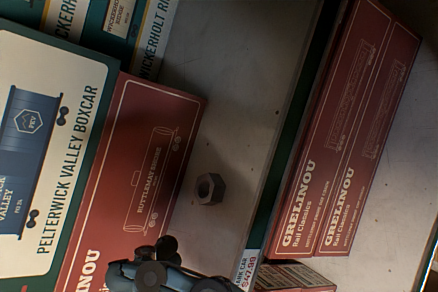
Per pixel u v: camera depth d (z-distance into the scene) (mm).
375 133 675
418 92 680
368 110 644
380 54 621
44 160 343
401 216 664
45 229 359
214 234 385
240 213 363
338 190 647
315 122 566
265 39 380
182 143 427
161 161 417
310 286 682
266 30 381
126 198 402
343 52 563
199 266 394
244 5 414
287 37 358
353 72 590
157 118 400
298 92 350
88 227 385
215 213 390
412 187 659
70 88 340
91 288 405
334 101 580
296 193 581
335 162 623
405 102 693
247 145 372
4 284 351
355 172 666
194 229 411
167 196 434
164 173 423
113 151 379
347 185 661
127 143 386
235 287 200
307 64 348
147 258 257
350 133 628
